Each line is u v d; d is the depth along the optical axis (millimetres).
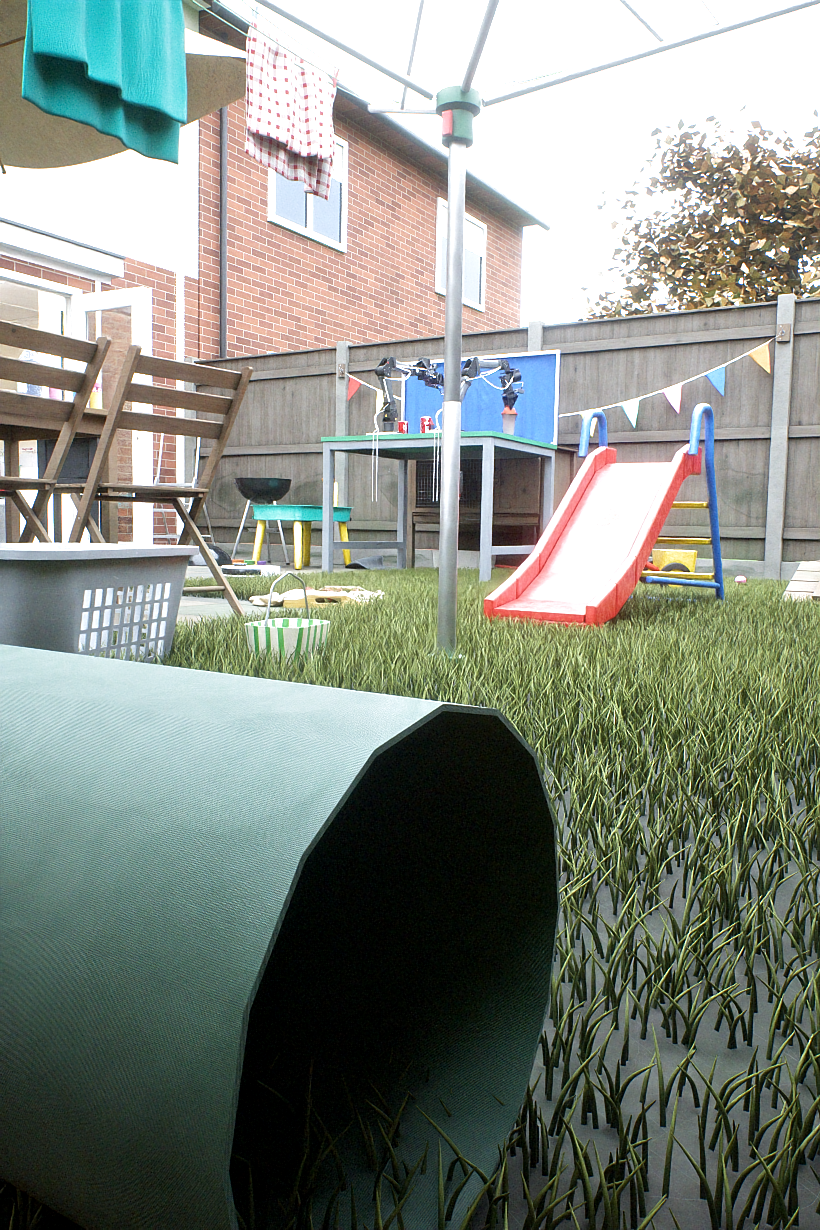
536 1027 484
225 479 8712
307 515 6973
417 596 3837
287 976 560
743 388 6258
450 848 519
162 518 8718
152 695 418
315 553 8195
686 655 2124
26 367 2526
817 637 2903
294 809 324
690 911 809
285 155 2756
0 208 7142
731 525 6362
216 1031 291
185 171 8670
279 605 3821
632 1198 433
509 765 466
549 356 6158
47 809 367
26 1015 335
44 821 364
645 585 4981
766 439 6206
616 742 1357
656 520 3397
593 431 6714
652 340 6532
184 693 417
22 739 407
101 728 397
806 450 6081
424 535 7631
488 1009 499
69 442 2767
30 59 2035
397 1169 446
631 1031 612
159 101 2295
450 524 2133
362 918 552
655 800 1033
